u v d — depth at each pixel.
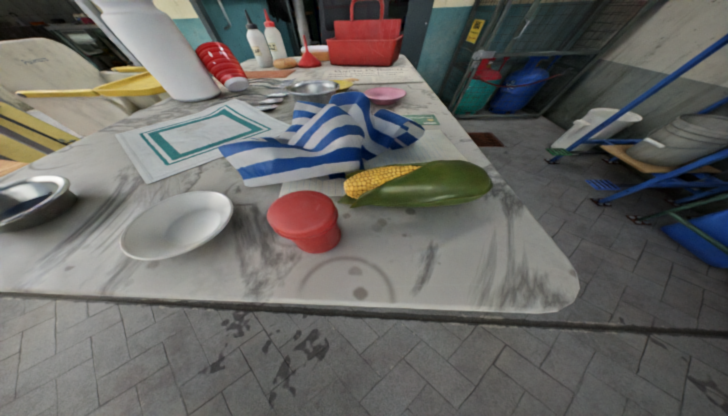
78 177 0.257
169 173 0.255
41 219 0.194
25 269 0.165
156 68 0.387
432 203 0.169
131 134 0.343
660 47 1.132
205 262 0.164
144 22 0.331
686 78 1.039
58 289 0.152
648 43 1.179
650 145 0.932
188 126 0.358
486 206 0.199
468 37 1.482
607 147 1.077
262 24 1.262
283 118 0.375
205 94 0.452
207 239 0.157
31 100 0.621
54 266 0.166
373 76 0.554
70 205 0.213
